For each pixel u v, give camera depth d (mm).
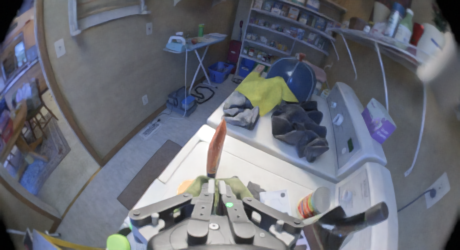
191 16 1418
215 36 1832
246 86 696
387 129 348
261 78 859
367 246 170
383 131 362
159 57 1362
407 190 239
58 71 457
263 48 2628
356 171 372
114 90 1029
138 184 1154
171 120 1772
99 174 1097
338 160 507
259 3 1831
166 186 358
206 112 1981
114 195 1021
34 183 602
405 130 337
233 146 506
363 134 424
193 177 392
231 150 493
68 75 551
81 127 814
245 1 2098
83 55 600
